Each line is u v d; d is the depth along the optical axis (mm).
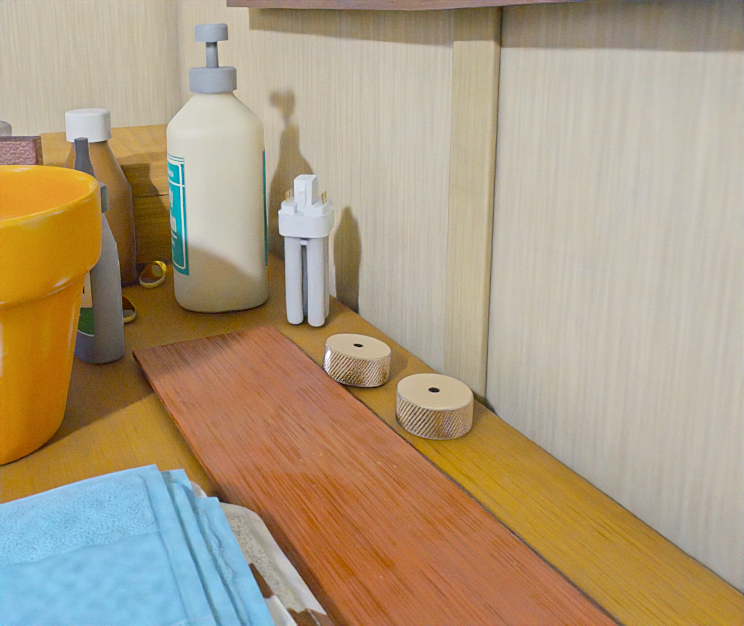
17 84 901
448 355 448
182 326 529
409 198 482
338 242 584
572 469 369
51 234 339
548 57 356
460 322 434
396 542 296
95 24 916
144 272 618
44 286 341
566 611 259
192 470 362
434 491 326
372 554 290
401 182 489
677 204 299
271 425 382
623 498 340
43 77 908
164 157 666
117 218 595
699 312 295
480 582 274
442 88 437
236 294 546
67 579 238
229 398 410
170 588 232
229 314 547
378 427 377
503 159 393
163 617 221
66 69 915
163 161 651
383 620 258
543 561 283
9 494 349
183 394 416
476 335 421
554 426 378
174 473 299
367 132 524
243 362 452
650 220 312
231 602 232
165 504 270
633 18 309
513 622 256
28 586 235
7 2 879
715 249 285
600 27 326
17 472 366
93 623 220
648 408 322
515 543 293
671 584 281
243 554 260
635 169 316
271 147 693
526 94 372
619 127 322
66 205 347
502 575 277
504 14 381
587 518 319
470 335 426
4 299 329
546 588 270
